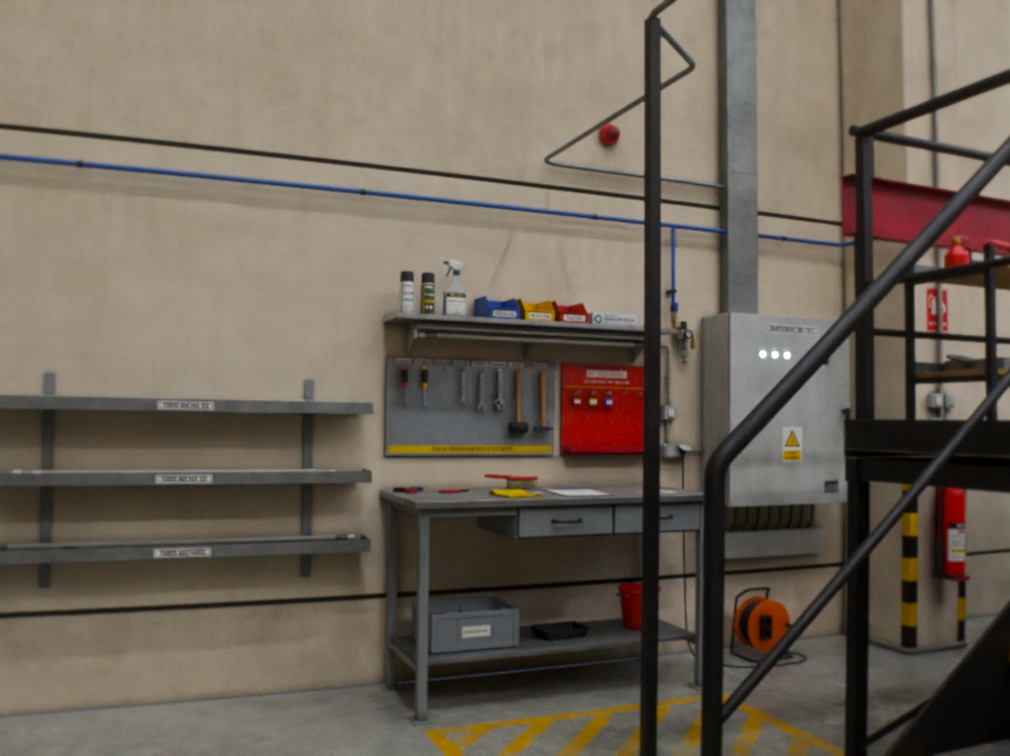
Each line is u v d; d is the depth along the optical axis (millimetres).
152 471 3609
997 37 5849
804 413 4768
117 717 3561
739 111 4902
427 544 3641
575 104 4604
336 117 4127
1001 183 5800
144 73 3811
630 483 4646
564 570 4486
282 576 3961
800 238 5058
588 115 4631
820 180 5204
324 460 4051
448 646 3777
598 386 4575
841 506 5176
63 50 3688
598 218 4564
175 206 3843
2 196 3584
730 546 4786
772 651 1604
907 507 1729
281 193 4019
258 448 3942
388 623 4055
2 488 3548
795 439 4738
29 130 3640
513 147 4462
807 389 4781
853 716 2949
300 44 4074
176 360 3824
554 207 4537
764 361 4679
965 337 3196
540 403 4448
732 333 4607
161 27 3843
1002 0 5887
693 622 4763
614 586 4590
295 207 4041
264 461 3950
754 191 4919
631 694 4011
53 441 3627
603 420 4579
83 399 3494
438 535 4243
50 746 3216
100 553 3497
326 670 4018
